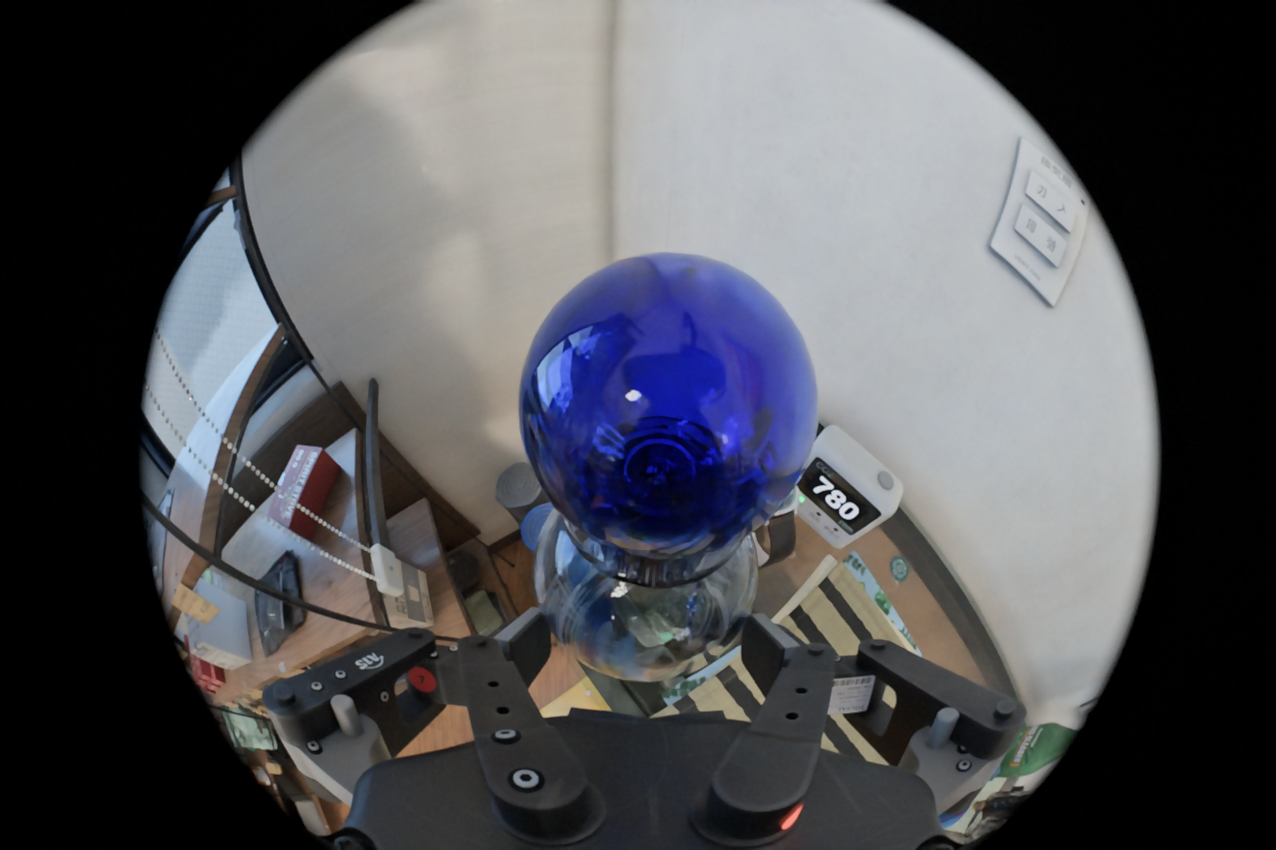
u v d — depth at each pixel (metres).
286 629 0.164
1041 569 0.114
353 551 0.257
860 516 0.196
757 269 0.311
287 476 0.246
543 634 0.099
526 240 0.429
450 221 0.323
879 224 0.168
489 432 0.700
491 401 0.641
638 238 0.453
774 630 0.088
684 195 0.323
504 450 0.776
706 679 0.183
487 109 0.205
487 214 0.352
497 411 0.673
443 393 0.544
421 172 0.230
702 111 0.209
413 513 0.550
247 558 0.191
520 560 1.098
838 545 0.231
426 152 0.209
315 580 0.222
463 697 0.056
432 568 0.491
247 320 0.180
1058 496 0.096
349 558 0.251
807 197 0.206
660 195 0.355
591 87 0.244
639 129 0.291
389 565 0.251
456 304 0.437
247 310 0.169
